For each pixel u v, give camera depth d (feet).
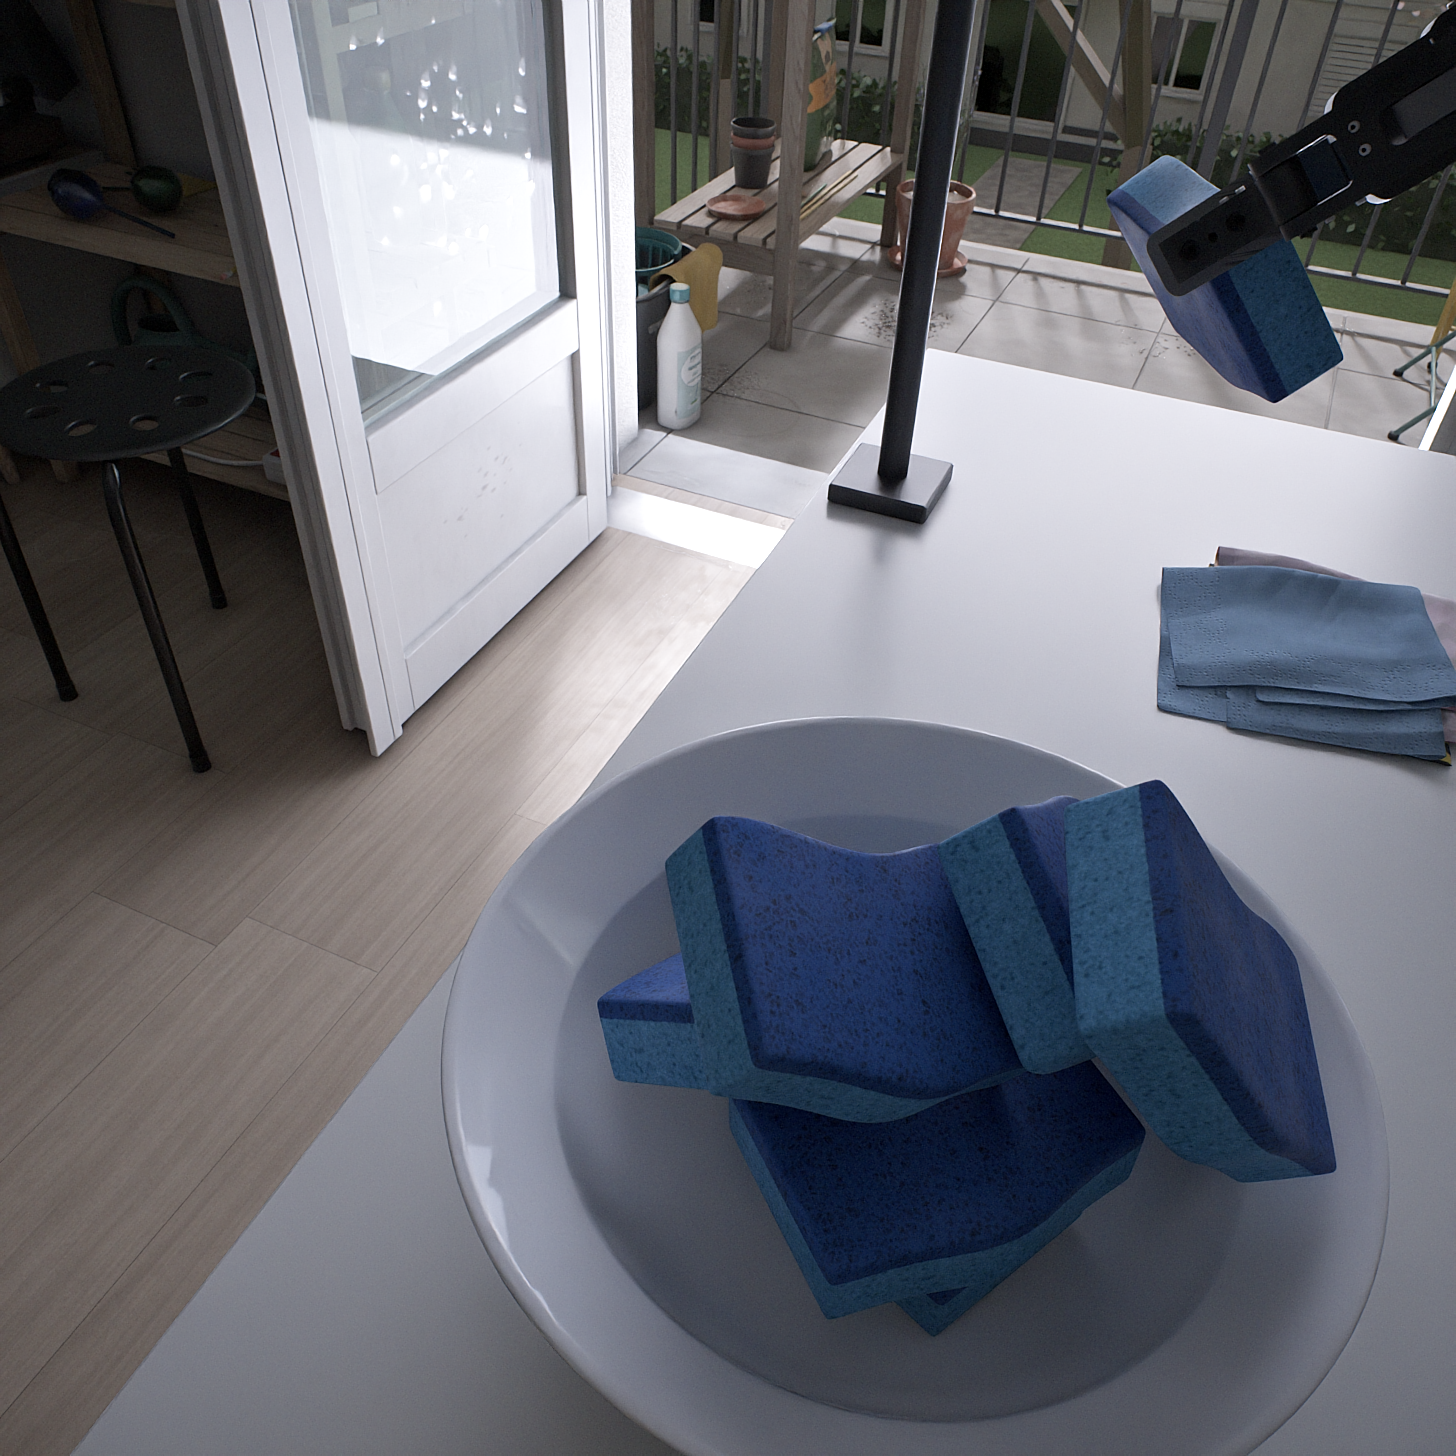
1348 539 2.314
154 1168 3.955
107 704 5.689
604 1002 1.158
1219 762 1.813
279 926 4.728
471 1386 1.117
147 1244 3.765
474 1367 1.130
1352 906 1.604
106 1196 3.877
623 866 1.329
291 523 6.939
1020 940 1.014
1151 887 0.919
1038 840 1.034
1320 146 1.331
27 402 4.798
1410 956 1.543
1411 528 2.353
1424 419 8.485
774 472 7.587
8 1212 3.826
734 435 7.940
